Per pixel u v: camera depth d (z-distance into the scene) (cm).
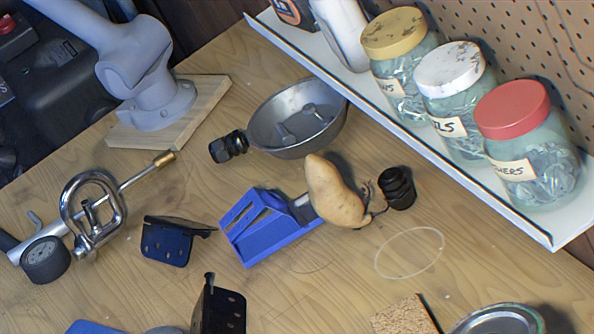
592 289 193.7
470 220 212.6
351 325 209.7
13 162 315.7
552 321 193.3
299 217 228.0
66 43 306.7
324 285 217.7
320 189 216.3
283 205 225.7
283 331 215.3
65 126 302.2
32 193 269.8
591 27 143.0
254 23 210.2
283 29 207.5
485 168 169.7
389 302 209.2
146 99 260.2
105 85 257.9
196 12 316.6
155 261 240.0
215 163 249.9
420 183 222.7
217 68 268.6
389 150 231.1
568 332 190.8
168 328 206.8
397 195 218.9
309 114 245.9
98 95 301.2
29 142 311.7
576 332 190.2
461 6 169.4
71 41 306.6
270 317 218.6
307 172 216.1
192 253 236.9
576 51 149.5
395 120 182.9
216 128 256.5
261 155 245.5
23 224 264.6
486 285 202.8
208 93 261.1
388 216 221.2
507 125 155.1
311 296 217.5
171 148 257.5
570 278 196.7
